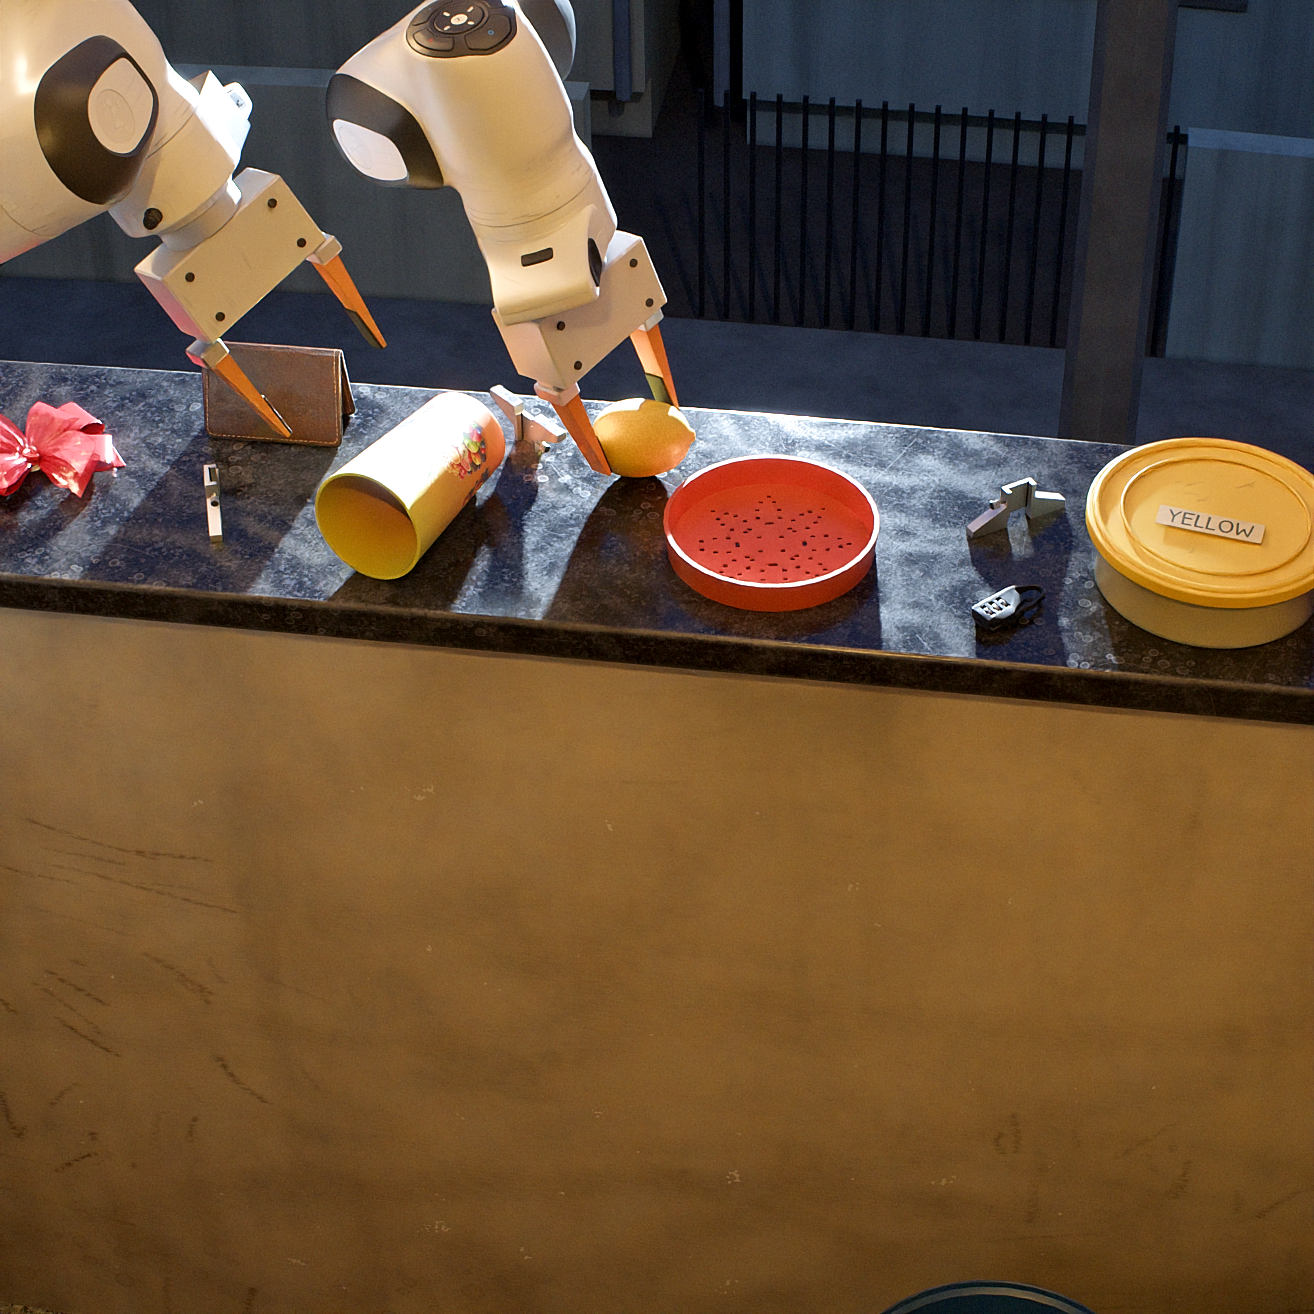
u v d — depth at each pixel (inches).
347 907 78.12
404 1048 81.95
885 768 71.42
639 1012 79.24
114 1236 91.22
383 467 68.72
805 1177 83.25
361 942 79.03
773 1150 82.59
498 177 65.60
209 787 75.70
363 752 73.87
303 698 72.87
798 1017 78.37
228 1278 91.78
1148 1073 77.85
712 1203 84.79
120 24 61.38
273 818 76.13
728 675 70.09
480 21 64.13
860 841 73.32
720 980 77.81
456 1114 83.71
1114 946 74.58
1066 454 74.02
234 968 80.70
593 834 74.64
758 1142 82.43
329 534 70.30
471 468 70.78
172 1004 82.30
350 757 74.07
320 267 67.54
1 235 60.05
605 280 69.15
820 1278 86.63
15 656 73.46
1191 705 67.42
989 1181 82.13
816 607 69.17
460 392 76.45
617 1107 82.30
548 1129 83.51
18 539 71.67
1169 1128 79.34
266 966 80.41
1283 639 68.09
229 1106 85.24
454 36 63.89
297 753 74.28
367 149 67.32
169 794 76.13
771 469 72.75
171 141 62.64
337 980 80.33
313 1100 84.35
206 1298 92.85
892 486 72.97
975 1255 84.69
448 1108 83.57
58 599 70.73
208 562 70.81
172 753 75.02
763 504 72.33
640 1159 83.83
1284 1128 78.65
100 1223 90.83
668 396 73.01
